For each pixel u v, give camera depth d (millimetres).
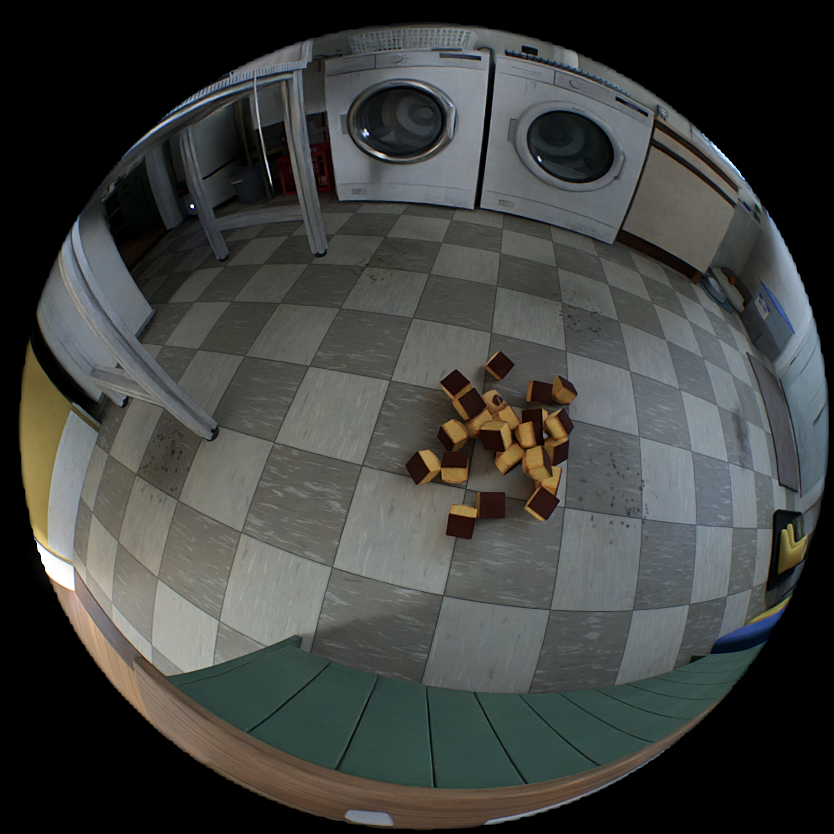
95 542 504
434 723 261
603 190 917
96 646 272
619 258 1128
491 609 537
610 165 766
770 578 421
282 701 222
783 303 698
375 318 866
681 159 537
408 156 966
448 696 364
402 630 517
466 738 223
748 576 481
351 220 1165
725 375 845
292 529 600
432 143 897
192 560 545
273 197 1375
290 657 370
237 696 187
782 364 845
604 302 951
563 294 951
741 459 676
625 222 1043
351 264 995
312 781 84
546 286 965
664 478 657
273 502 624
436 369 786
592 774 75
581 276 1015
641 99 441
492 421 645
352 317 868
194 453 667
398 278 954
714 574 518
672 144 490
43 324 240
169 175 1050
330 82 601
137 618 435
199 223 1366
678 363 844
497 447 625
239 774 61
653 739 100
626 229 1074
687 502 623
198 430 614
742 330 1035
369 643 501
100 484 596
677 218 862
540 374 788
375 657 488
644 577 546
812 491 401
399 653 494
